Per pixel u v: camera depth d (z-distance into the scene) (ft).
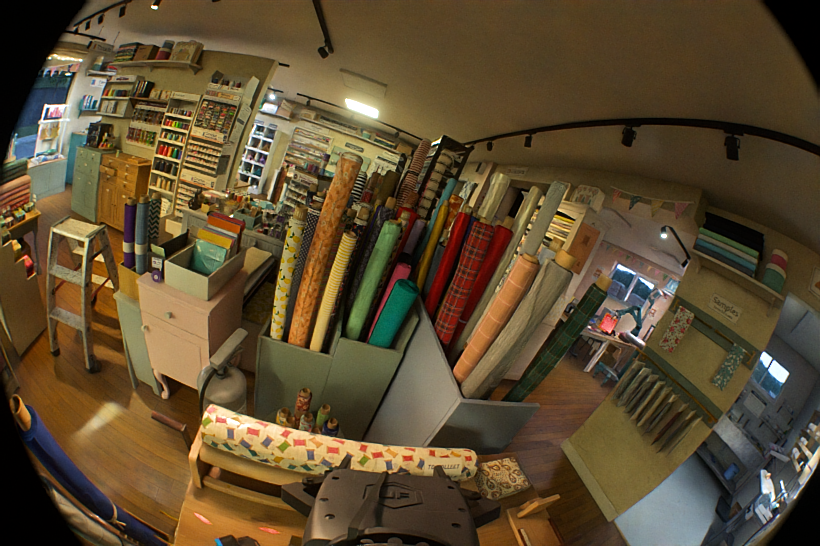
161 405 2.734
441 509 0.375
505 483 1.967
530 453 5.756
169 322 2.417
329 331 3.879
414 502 0.395
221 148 5.801
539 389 9.166
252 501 1.079
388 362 3.611
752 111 0.997
